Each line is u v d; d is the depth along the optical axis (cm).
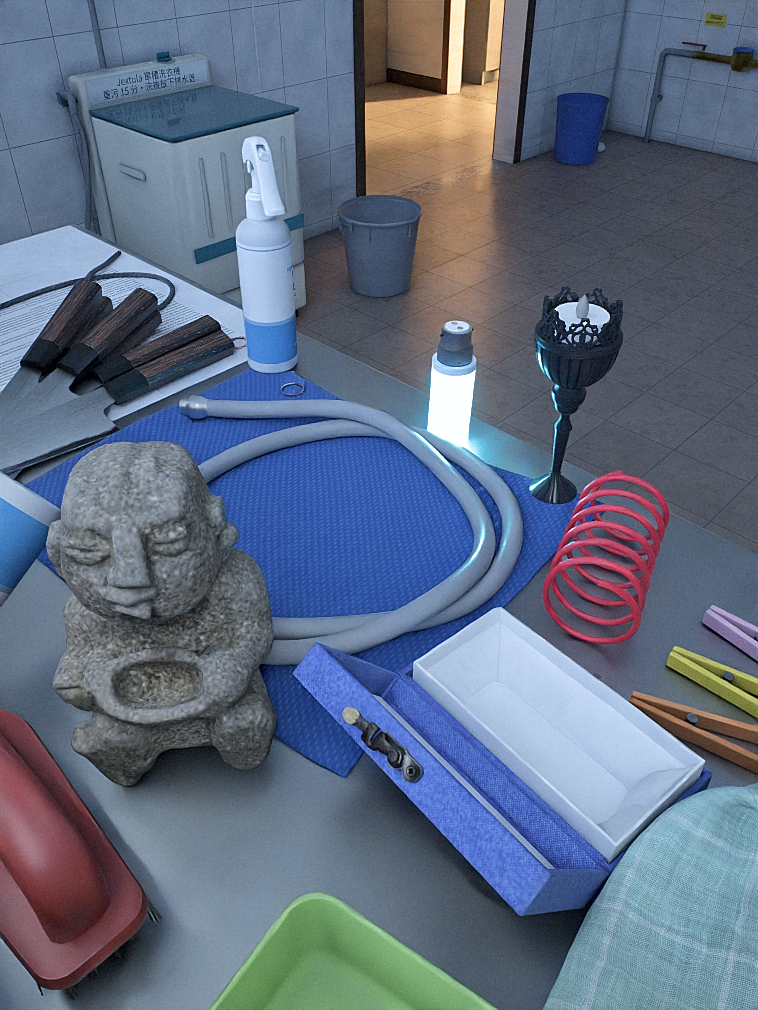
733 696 44.9
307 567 53.8
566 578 51.3
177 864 38.3
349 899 37.0
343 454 63.6
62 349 71.4
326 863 38.3
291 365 73.4
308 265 303.3
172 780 41.7
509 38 369.0
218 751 43.1
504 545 53.3
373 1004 33.4
